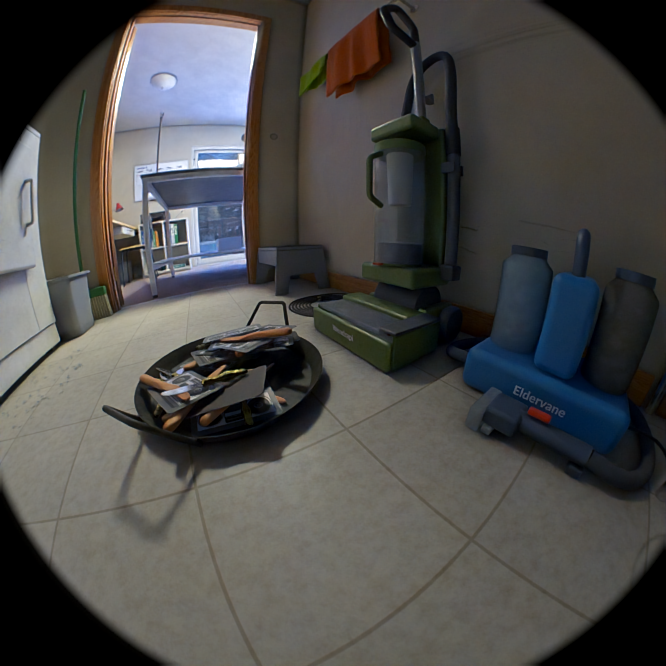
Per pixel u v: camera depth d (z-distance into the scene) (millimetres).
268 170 1246
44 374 344
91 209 689
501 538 158
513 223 488
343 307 745
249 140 1086
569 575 90
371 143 799
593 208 307
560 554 115
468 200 573
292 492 233
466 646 66
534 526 158
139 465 220
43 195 455
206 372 464
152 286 1201
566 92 227
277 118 1122
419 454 288
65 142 424
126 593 71
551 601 76
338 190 1057
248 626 87
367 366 513
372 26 428
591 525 127
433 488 235
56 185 493
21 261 270
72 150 477
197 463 251
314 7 685
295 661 64
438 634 83
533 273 481
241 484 234
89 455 199
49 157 392
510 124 384
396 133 460
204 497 206
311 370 489
